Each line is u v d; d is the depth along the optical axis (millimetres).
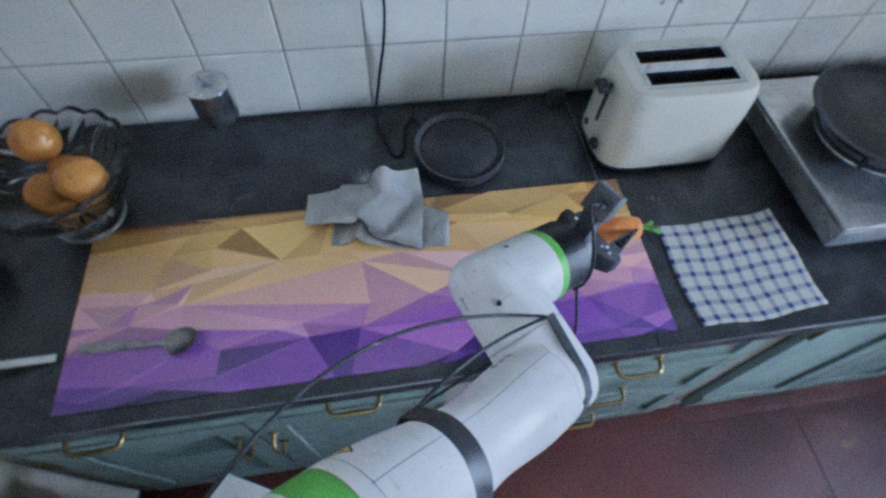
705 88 875
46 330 791
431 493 376
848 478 1504
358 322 819
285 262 870
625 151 959
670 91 866
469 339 813
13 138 789
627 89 878
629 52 916
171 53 900
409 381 776
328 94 1033
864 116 938
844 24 1090
